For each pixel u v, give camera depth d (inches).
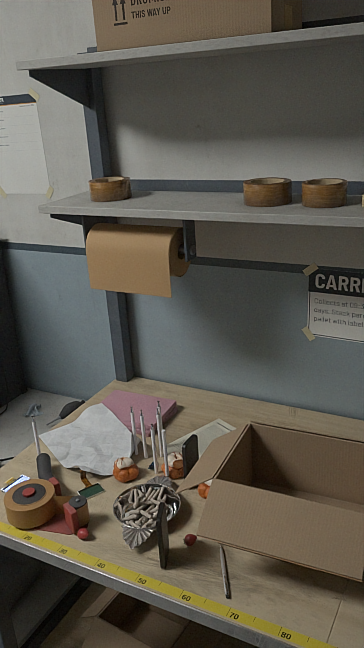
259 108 57.15
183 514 51.35
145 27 48.12
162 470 56.52
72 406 77.87
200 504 52.42
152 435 55.40
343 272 58.93
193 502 52.74
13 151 73.49
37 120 70.09
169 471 55.79
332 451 49.99
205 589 43.56
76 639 68.88
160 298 70.81
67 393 84.58
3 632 59.99
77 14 62.78
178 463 55.89
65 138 69.14
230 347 68.54
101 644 63.77
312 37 41.95
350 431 61.50
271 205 50.86
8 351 82.66
